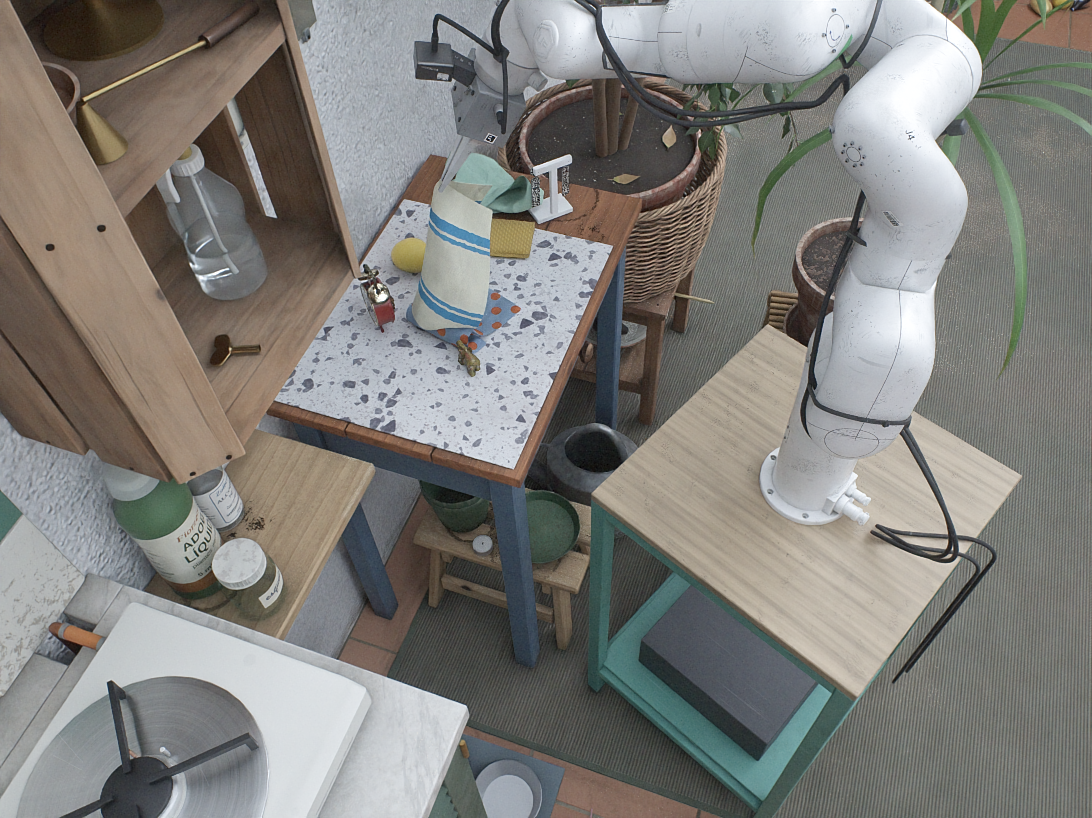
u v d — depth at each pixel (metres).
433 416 1.311
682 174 1.730
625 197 1.577
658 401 2.265
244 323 0.984
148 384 0.776
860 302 0.880
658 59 0.998
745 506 1.225
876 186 0.787
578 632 1.918
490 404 1.321
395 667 1.885
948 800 1.702
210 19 0.795
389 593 1.889
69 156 0.606
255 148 1.000
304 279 1.020
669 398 2.269
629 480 1.254
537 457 2.179
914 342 0.847
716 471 1.258
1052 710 1.793
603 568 1.390
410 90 1.560
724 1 0.823
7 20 0.532
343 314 1.433
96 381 0.759
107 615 1.044
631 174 1.770
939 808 1.695
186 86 0.738
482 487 1.362
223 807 0.864
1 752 0.957
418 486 2.113
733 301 2.453
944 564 1.166
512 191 1.584
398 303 1.443
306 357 1.384
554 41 0.943
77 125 0.669
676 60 0.869
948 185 0.771
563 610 1.795
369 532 1.698
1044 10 0.901
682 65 0.869
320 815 0.911
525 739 1.791
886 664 1.858
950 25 0.811
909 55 0.792
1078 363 2.294
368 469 1.291
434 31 1.034
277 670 0.942
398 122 1.546
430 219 1.256
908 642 1.883
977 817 1.684
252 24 0.789
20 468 0.943
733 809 1.705
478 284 1.316
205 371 0.946
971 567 1.977
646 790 1.731
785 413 1.312
